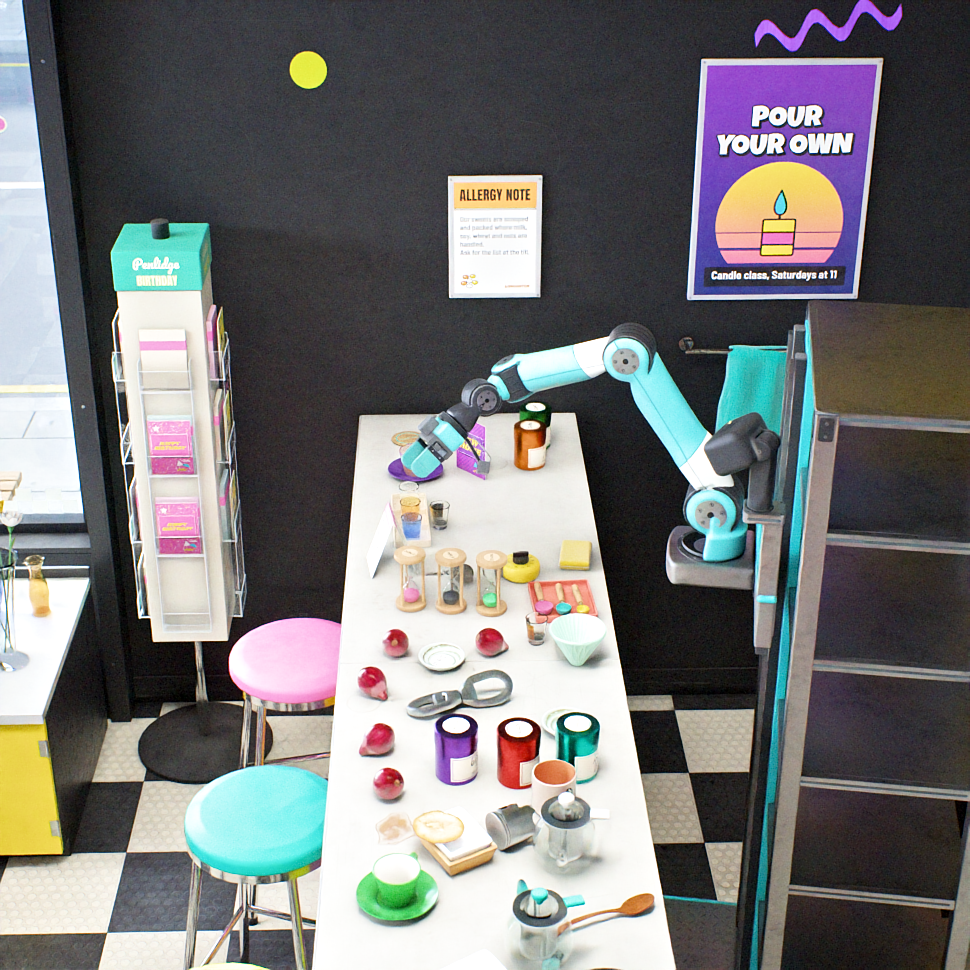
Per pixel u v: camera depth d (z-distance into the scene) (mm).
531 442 4276
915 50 4203
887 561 3396
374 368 4553
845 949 3532
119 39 4138
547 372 3290
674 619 4941
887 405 2881
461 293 4448
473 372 4567
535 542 3986
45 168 4171
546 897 2690
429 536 3971
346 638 3615
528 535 4016
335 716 3367
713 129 4266
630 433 4663
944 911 4217
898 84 4241
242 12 4116
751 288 4463
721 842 4451
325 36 4148
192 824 3483
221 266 4410
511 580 3813
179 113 4225
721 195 4345
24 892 4275
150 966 4043
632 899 2873
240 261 4405
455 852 2957
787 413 3175
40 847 4297
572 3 4128
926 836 3451
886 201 4379
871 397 2910
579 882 2926
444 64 4187
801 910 3638
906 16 4165
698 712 4973
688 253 4429
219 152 4272
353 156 4287
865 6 4150
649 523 4793
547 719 3327
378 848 3005
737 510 3320
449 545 3973
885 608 3237
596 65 4199
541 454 4306
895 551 3432
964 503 3059
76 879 4319
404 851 2998
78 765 4502
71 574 4663
